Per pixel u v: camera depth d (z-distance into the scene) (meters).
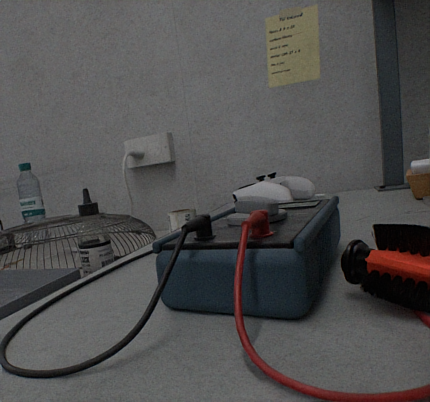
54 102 1.028
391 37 0.585
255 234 0.197
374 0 0.585
